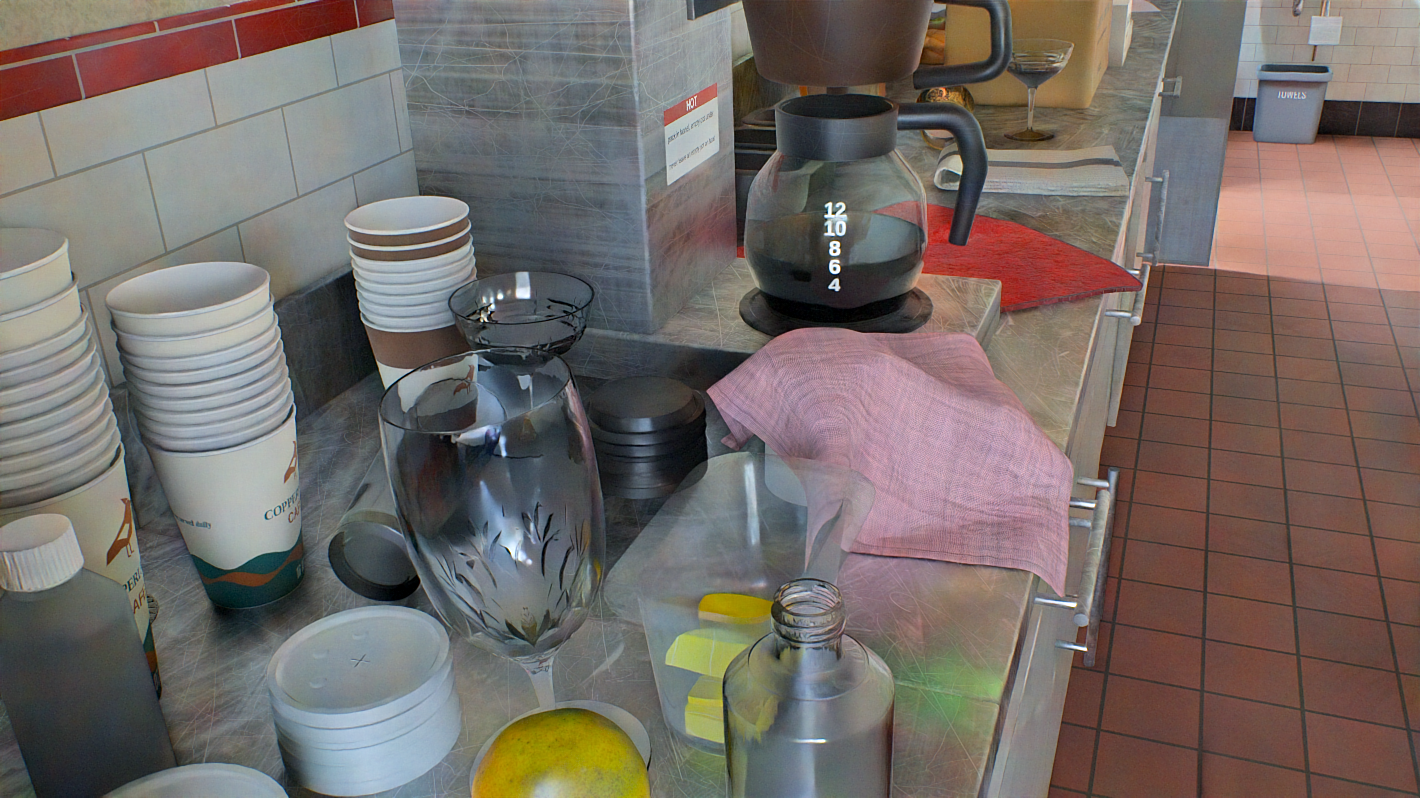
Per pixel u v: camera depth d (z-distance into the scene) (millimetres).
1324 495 2593
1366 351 3256
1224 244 4086
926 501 835
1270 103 5198
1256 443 2814
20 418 574
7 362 562
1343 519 2504
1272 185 4689
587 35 918
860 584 768
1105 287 1214
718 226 1118
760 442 948
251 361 707
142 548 841
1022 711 1006
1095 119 1885
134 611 654
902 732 642
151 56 855
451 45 963
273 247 1007
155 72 860
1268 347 3304
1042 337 1115
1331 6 5155
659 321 1015
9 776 638
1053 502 849
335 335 1042
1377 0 5087
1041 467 853
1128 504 2590
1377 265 3847
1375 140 5240
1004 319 1158
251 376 709
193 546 750
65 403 589
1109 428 2910
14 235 615
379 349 916
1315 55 5221
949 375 903
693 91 1023
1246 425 2897
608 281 1000
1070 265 1275
